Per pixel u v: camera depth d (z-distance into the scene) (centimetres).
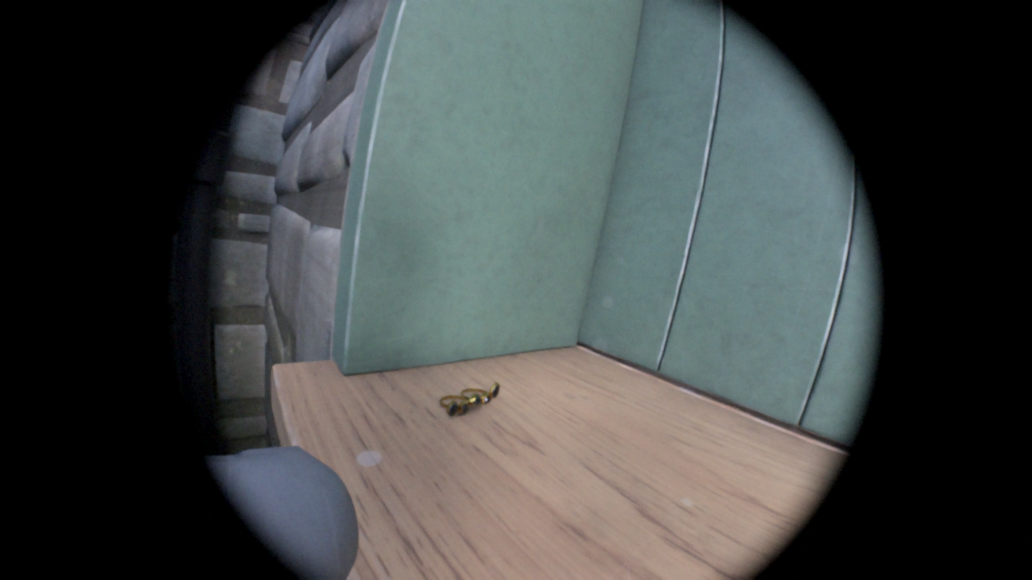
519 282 21.9
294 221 32.6
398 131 13.9
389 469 9.6
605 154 25.4
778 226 18.5
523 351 24.0
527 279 22.4
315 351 20.2
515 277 21.5
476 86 16.0
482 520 8.4
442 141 15.6
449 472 10.1
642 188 25.2
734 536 8.8
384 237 14.7
